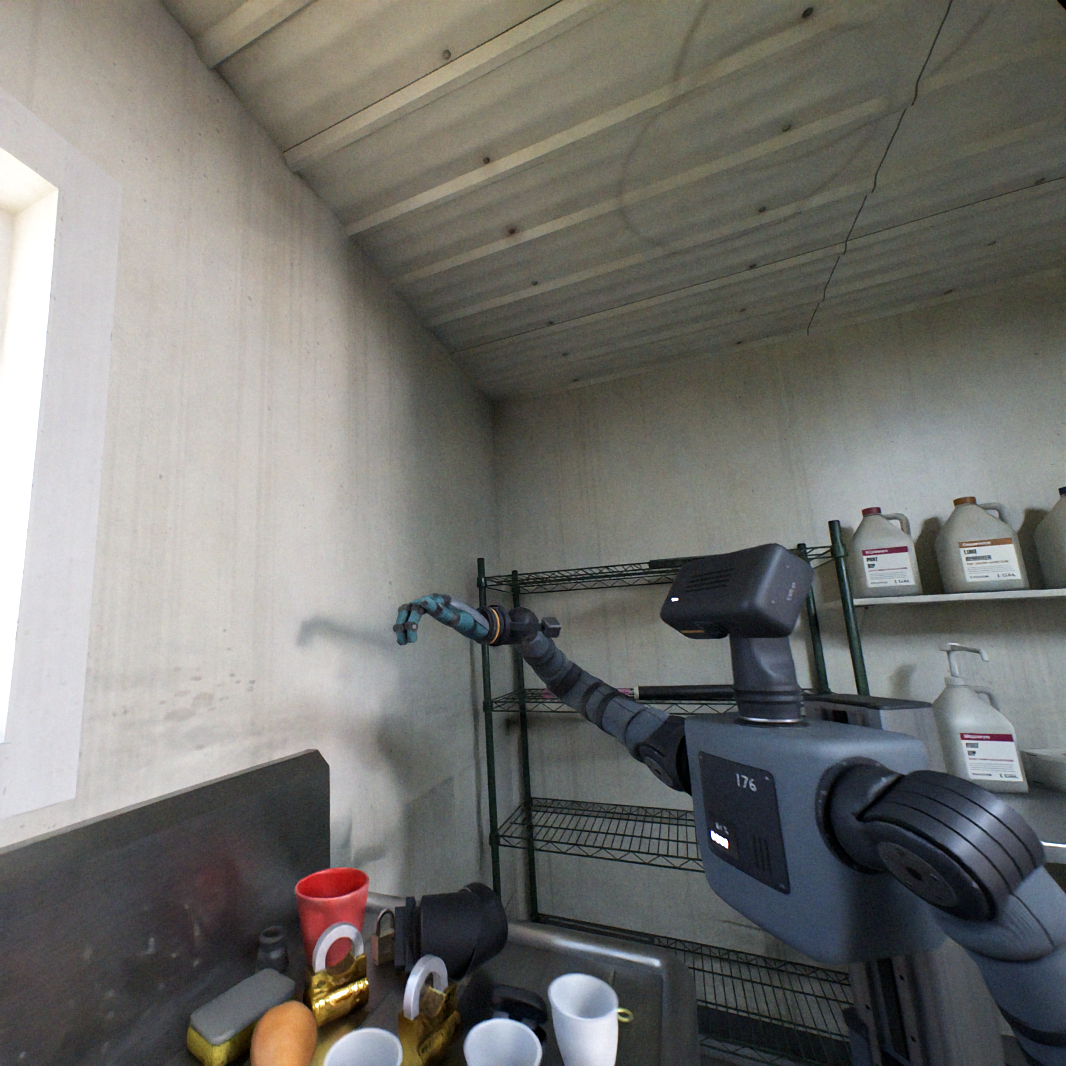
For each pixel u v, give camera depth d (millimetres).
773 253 1492
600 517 2106
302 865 890
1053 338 1613
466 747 1715
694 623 668
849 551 1642
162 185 831
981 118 1131
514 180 1221
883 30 957
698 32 943
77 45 729
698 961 1764
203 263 891
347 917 733
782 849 555
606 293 1640
